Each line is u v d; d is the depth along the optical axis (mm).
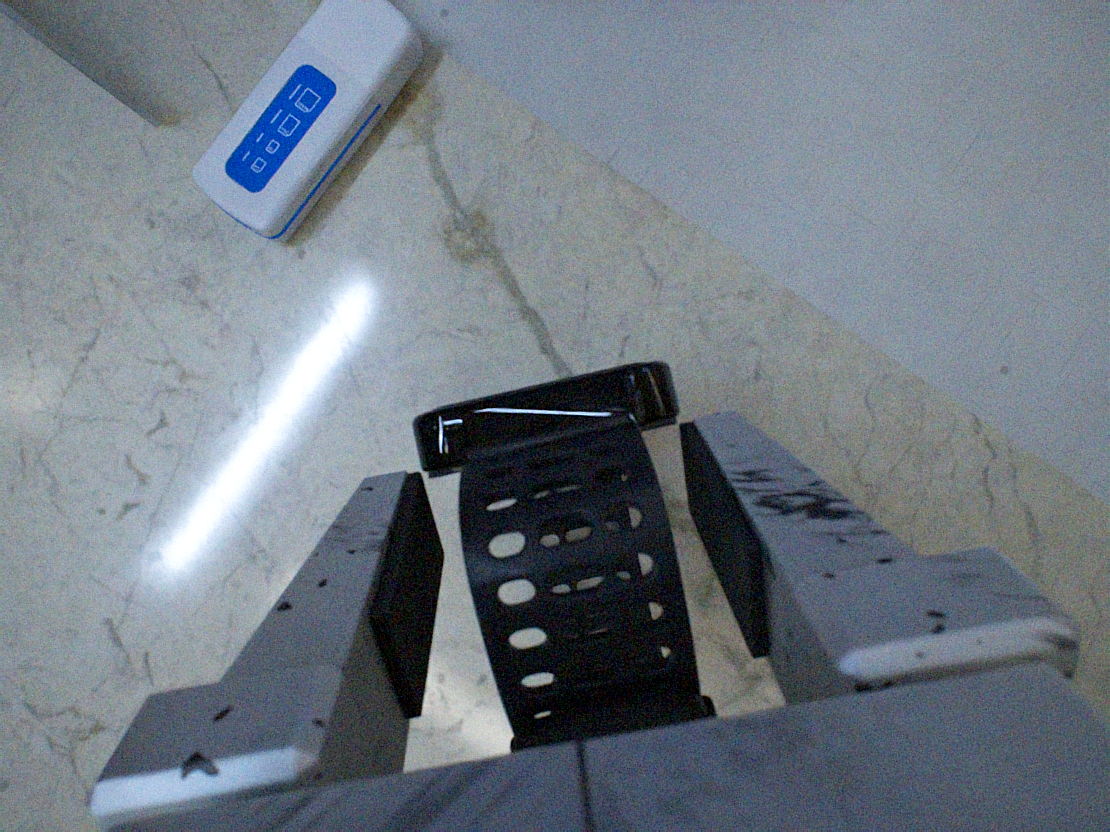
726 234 164
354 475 162
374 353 163
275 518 162
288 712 58
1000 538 157
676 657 82
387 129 164
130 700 162
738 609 84
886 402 159
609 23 166
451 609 160
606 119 166
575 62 166
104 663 162
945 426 158
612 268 162
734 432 97
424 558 97
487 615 80
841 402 159
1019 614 54
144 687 162
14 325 165
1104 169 162
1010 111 163
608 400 98
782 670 76
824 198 164
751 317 160
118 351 164
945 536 158
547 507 83
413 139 164
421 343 162
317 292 163
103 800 55
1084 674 156
